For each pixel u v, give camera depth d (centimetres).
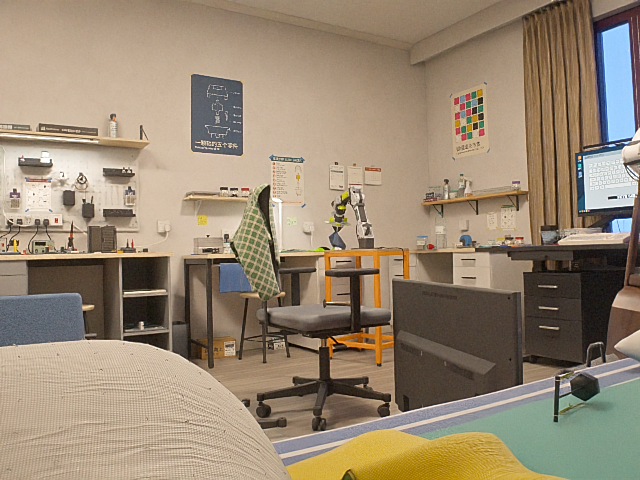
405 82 513.8
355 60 484.1
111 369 32.8
